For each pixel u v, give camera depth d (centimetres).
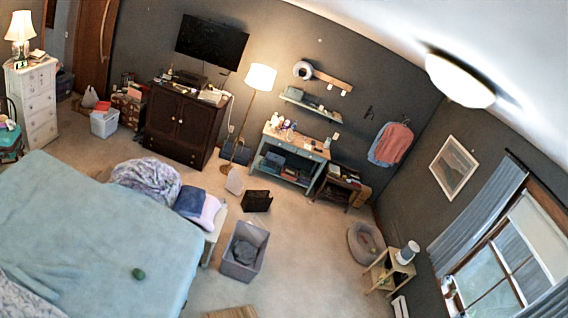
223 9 307.3
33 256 105.6
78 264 121.6
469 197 232.5
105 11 292.0
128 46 336.4
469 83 73.6
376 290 285.9
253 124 389.6
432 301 219.3
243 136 400.8
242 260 253.9
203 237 191.3
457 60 74.9
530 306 104.9
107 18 301.0
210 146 348.0
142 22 317.3
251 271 222.7
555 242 116.8
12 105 190.3
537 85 34.3
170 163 336.5
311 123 381.3
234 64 337.3
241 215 314.0
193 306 194.8
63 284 104.3
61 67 318.2
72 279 110.9
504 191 171.0
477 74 71.8
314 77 347.0
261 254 255.0
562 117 36.6
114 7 292.7
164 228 179.3
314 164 408.9
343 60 331.3
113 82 367.8
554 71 22.8
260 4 301.9
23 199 128.5
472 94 75.6
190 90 308.0
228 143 388.2
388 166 405.8
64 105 326.1
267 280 250.0
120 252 145.5
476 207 200.5
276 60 339.4
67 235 131.9
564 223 112.7
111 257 139.0
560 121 40.4
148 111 309.4
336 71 339.9
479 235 185.3
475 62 58.9
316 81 349.6
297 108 371.6
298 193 396.8
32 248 108.1
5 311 68.5
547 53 20.4
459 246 204.0
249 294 228.2
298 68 333.0
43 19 223.0
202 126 314.7
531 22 17.5
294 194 391.0
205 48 327.2
